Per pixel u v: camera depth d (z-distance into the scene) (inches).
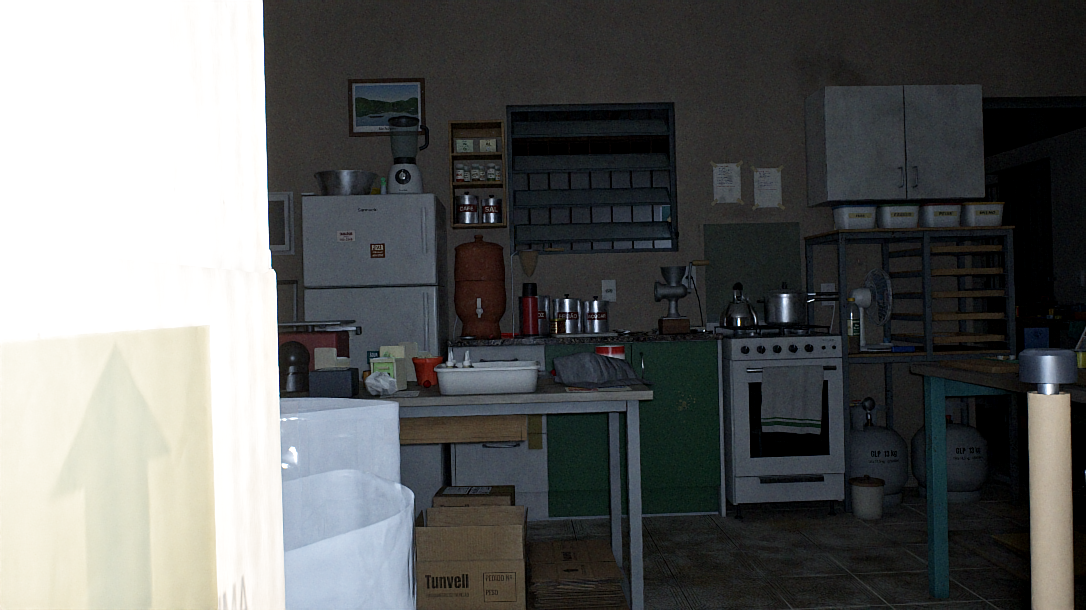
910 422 180.82
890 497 164.47
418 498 151.53
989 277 303.10
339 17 177.42
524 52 178.54
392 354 100.56
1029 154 275.99
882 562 130.32
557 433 159.22
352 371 93.45
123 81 3.75
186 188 4.38
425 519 151.56
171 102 4.23
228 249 4.94
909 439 180.81
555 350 159.23
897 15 180.90
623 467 159.57
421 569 94.09
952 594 115.49
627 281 179.09
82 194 3.38
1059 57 181.94
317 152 177.23
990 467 197.58
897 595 115.84
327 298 151.12
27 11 3.05
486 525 93.69
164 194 4.12
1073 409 227.24
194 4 4.55
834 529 149.52
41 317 3.07
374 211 151.40
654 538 147.24
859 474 164.54
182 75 4.37
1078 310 241.94
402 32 177.80
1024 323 260.03
